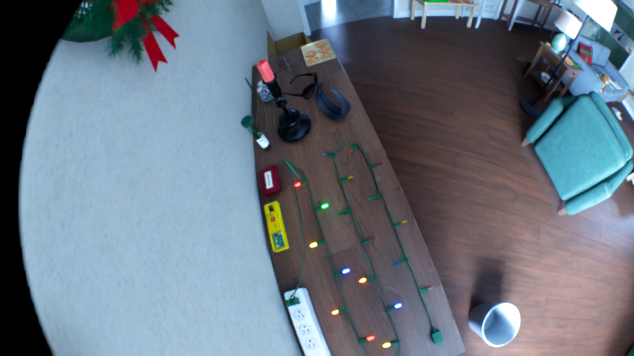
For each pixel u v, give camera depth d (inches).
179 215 10.80
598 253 48.49
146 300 5.90
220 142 19.11
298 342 20.23
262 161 27.73
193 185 13.19
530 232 53.44
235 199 19.72
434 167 61.14
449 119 66.79
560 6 73.07
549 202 56.02
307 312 20.11
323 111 29.05
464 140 63.94
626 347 30.35
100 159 4.46
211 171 16.33
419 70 75.58
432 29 88.23
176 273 8.92
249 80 33.23
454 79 73.67
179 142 12.09
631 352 25.69
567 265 48.92
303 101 30.99
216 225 15.06
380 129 66.08
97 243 3.81
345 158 27.18
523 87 73.30
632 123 71.19
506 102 69.73
